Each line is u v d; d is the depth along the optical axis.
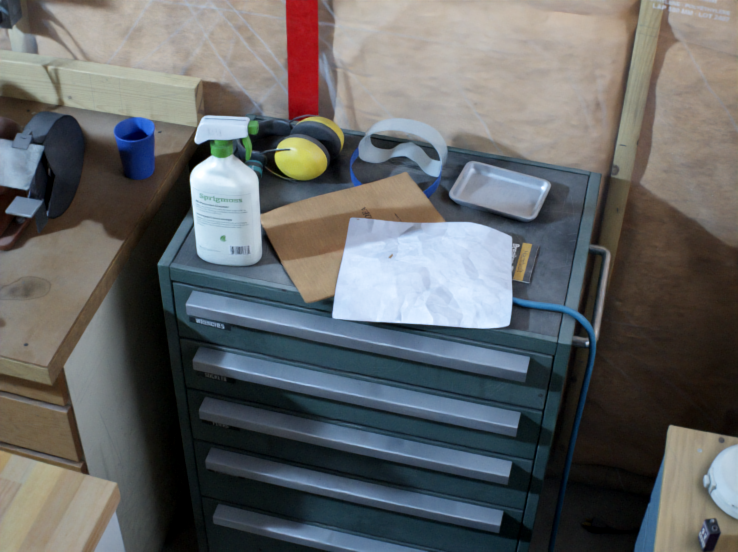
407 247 1.928
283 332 1.899
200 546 2.456
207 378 2.080
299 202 2.007
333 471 2.165
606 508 2.698
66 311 1.877
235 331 1.979
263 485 2.248
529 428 1.950
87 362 2.000
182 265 1.921
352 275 1.893
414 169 2.129
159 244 2.247
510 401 1.919
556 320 1.845
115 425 2.183
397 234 1.959
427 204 2.009
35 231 2.024
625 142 2.111
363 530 2.261
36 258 1.971
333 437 2.051
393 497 2.132
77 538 1.515
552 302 1.875
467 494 2.106
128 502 2.323
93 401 2.056
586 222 2.024
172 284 1.951
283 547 2.373
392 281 1.875
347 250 1.941
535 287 1.901
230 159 1.804
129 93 2.253
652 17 1.935
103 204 2.083
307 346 1.957
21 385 1.939
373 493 2.138
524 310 1.860
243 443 2.176
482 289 1.865
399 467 2.104
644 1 1.920
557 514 2.127
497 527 2.093
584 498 2.720
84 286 1.922
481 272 1.889
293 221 1.982
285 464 2.185
